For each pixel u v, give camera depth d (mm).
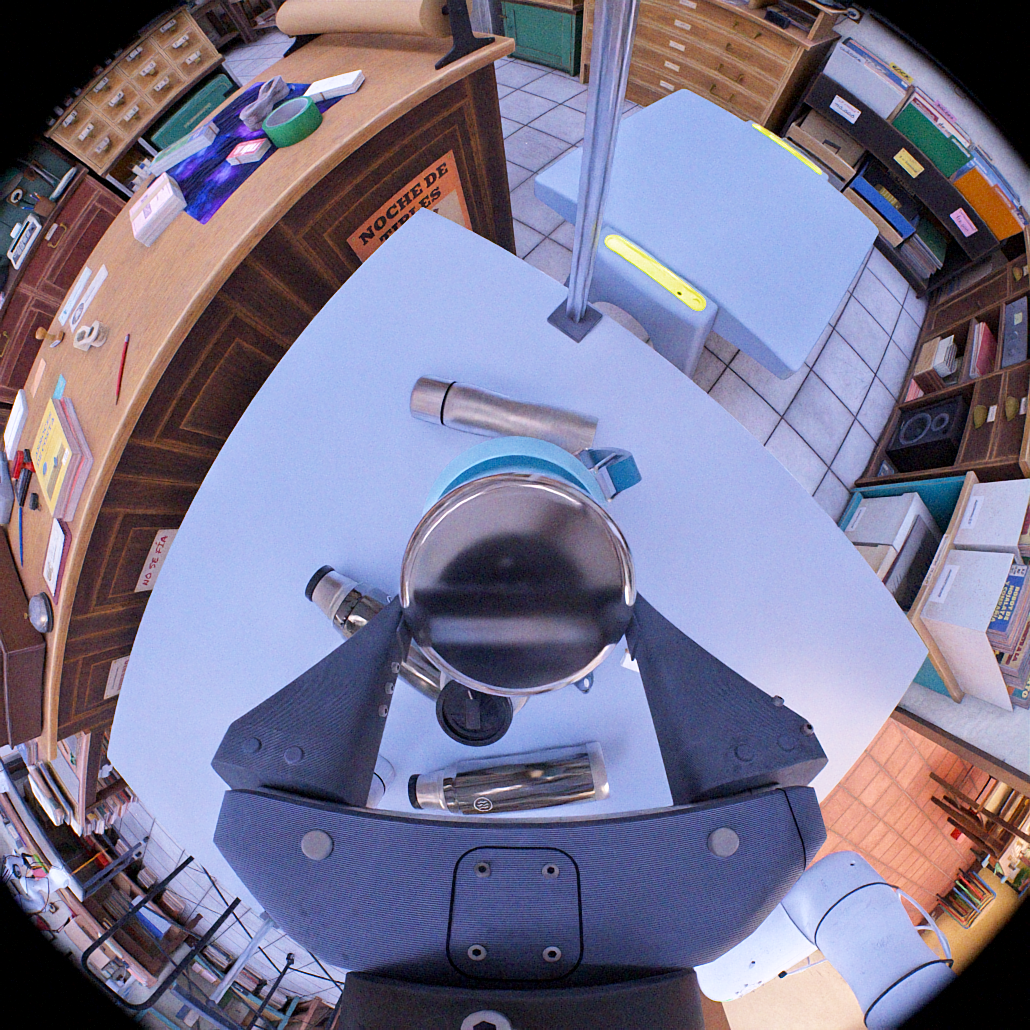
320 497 589
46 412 406
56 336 439
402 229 581
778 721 78
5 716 342
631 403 564
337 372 587
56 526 448
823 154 1026
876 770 1281
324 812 56
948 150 467
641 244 590
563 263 1349
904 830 1257
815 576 550
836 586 547
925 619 673
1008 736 444
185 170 440
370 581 585
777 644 554
